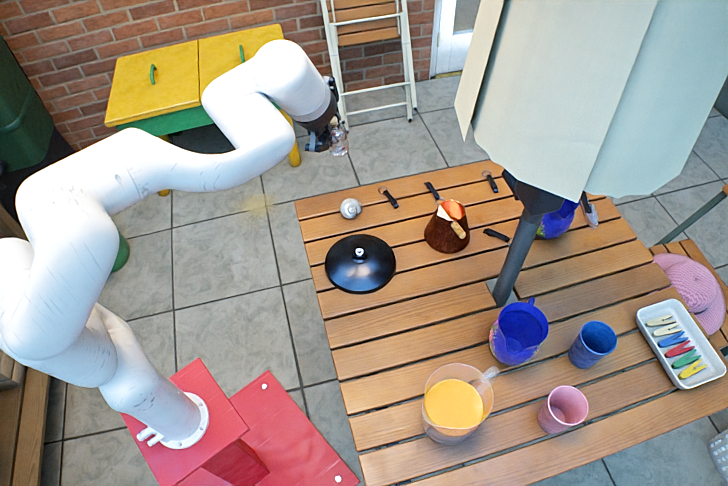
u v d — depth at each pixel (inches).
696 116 18.42
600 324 33.53
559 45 16.73
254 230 82.27
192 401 37.03
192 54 81.11
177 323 71.59
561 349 36.18
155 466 35.58
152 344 69.46
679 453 55.85
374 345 37.28
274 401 63.02
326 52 95.91
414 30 96.52
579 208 44.99
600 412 32.88
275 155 22.69
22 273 18.59
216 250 79.96
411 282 40.71
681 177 86.10
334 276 40.64
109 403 27.74
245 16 85.01
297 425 60.89
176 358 68.02
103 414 62.81
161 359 67.89
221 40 83.58
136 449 59.73
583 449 31.36
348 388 35.20
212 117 23.24
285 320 71.22
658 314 37.34
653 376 34.23
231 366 66.93
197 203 87.03
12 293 17.83
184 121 75.37
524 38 17.94
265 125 21.96
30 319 17.04
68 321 18.27
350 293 40.26
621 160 19.31
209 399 39.00
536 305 38.72
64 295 17.42
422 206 45.95
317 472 57.08
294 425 60.90
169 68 78.68
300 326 70.51
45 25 75.24
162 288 75.69
